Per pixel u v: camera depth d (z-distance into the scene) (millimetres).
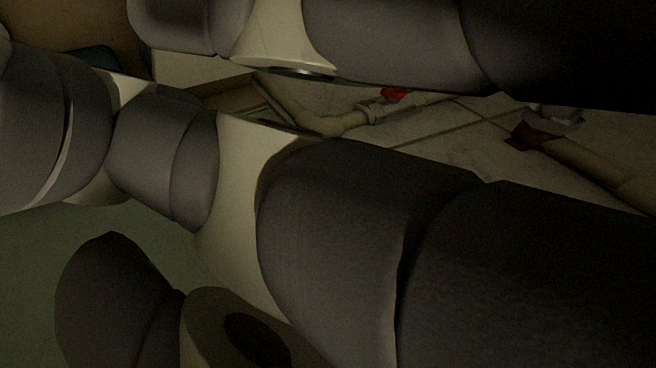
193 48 59
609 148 395
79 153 51
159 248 376
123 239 67
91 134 52
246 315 53
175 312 52
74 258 64
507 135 421
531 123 392
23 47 51
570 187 369
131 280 57
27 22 366
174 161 50
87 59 379
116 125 59
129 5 66
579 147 376
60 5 366
